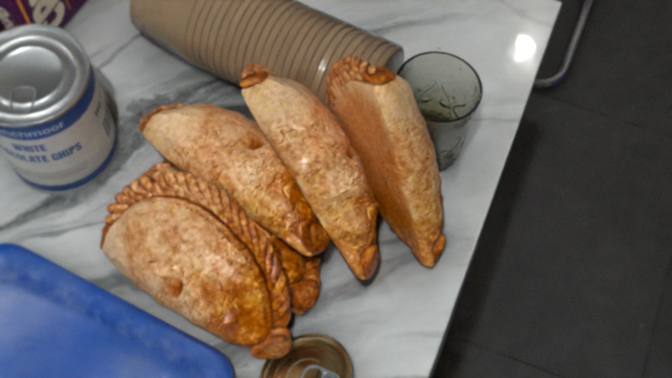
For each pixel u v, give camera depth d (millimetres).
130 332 806
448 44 967
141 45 959
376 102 733
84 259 845
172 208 782
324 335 803
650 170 1947
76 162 840
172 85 937
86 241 854
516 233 1871
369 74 728
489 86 944
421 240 811
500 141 913
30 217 864
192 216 775
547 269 1835
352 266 788
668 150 1971
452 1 995
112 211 823
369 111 753
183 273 769
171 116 811
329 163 764
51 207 869
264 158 796
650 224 1887
